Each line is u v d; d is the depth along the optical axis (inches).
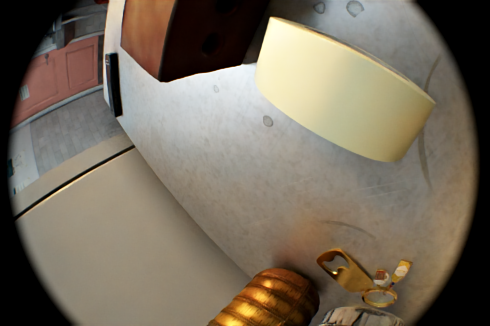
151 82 7.00
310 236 5.32
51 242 6.61
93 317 5.61
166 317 7.23
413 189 3.02
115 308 6.46
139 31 2.83
